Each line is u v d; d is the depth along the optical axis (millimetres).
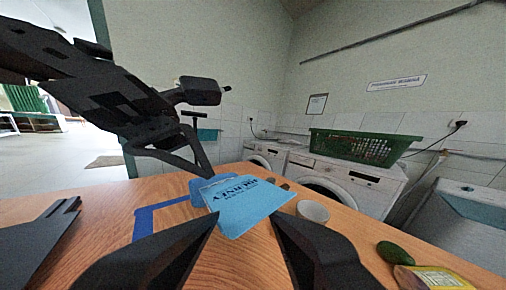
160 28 763
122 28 670
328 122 1308
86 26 1901
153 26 742
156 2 720
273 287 239
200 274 248
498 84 665
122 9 651
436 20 778
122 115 104
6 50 89
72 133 4326
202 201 472
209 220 88
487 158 709
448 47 759
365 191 586
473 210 552
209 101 178
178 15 798
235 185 173
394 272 272
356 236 379
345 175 637
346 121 1189
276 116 1813
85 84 66
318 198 576
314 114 1391
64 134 4037
